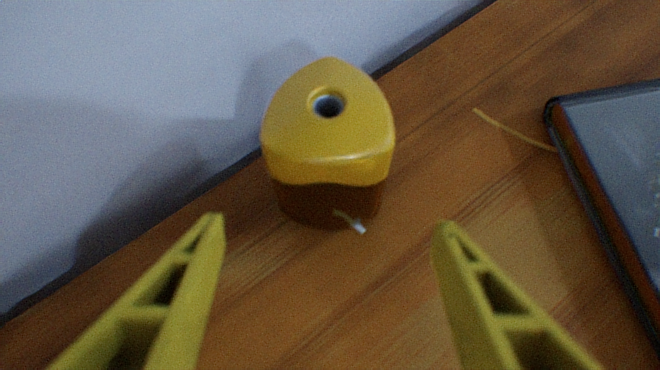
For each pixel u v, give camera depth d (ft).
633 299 0.561
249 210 0.629
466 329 0.295
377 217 0.622
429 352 0.546
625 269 0.572
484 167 0.653
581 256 0.595
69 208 0.596
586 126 0.614
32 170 0.513
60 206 0.583
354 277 0.586
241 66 0.607
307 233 0.613
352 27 0.704
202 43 0.535
